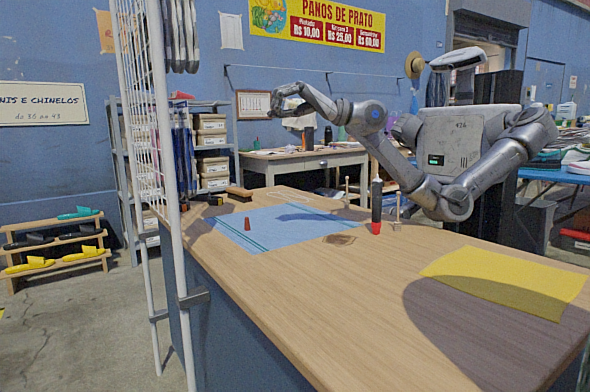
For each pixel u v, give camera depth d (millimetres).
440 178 1199
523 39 6044
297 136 3587
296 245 791
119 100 2181
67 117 2418
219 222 992
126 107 1129
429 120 1209
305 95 723
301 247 777
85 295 2005
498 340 435
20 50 2226
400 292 562
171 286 1189
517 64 6060
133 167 1170
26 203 2362
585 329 452
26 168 2338
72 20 2356
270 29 3216
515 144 910
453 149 1142
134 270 2333
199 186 2614
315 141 3734
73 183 2508
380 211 838
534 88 6593
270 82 3306
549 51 6718
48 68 2322
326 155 2949
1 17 2150
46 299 1971
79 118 2460
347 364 400
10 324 1728
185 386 1283
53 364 1425
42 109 2331
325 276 629
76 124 2463
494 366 390
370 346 431
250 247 784
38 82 2297
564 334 443
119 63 1099
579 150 1723
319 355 417
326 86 3703
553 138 933
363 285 590
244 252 758
